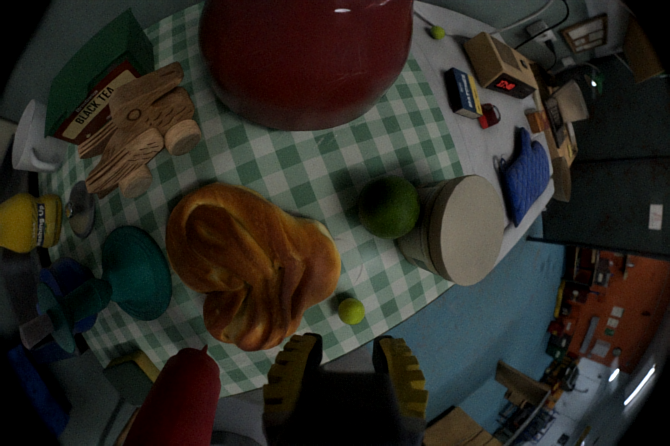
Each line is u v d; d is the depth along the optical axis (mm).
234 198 138
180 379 88
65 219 102
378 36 88
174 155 141
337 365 1128
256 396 313
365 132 203
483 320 1524
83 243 116
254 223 138
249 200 142
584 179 876
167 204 154
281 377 78
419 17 245
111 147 88
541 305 2069
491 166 289
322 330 199
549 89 630
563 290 2280
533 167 301
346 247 202
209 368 118
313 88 110
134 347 136
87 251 118
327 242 163
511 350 1862
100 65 59
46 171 69
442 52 258
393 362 93
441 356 1391
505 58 224
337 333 204
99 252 126
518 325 1823
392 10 75
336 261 170
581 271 2113
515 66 234
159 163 149
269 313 143
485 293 1491
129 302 125
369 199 163
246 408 281
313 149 190
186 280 121
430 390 1409
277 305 142
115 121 68
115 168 88
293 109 127
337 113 143
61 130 59
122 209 137
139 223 144
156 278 144
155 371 137
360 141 202
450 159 236
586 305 1928
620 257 1153
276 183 182
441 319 1345
